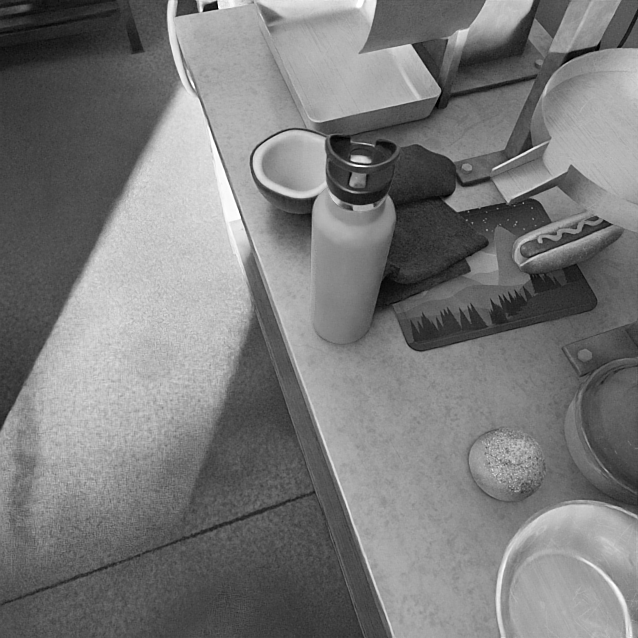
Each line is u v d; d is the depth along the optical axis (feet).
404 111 2.446
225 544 3.509
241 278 4.494
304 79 2.659
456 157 2.450
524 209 2.303
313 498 3.666
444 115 2.580
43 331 4.197
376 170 1.212
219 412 3.933
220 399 3.981
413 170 2.201
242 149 2.428
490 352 1.982
